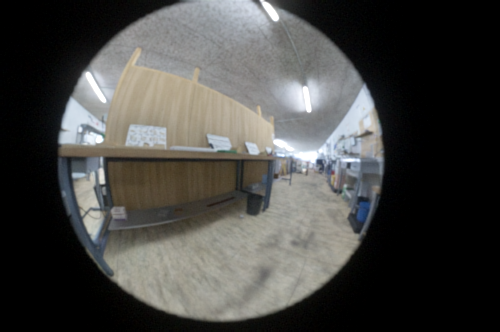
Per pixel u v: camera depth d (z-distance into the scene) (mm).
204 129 1385
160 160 953
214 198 1400
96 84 714
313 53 522
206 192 1451
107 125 583
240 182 1873
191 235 827
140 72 694
